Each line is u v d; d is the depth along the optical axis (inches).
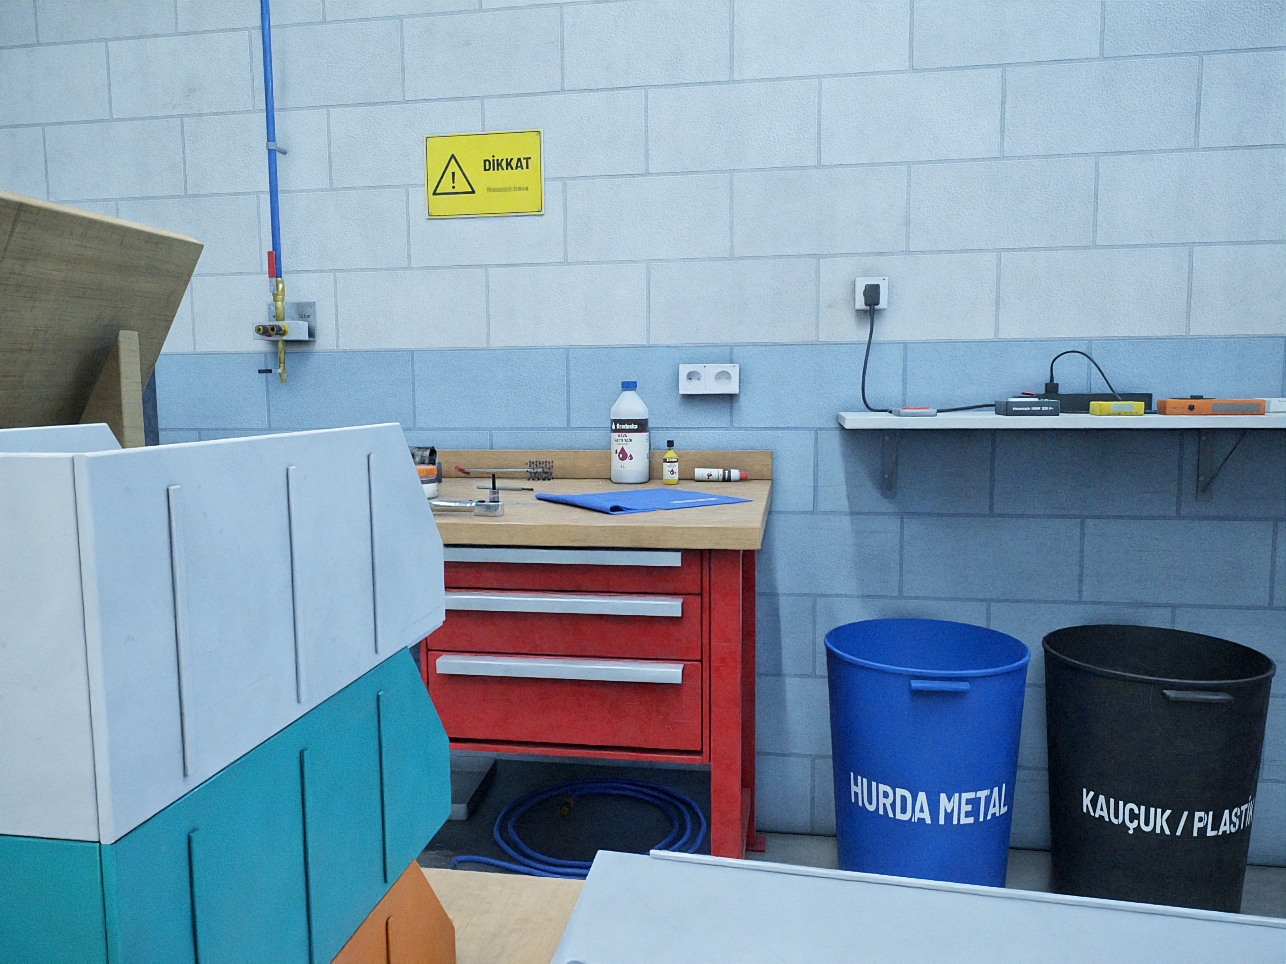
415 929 12.10
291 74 92.16
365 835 10.66
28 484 6.52
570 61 87.64
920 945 14.18
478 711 66.12
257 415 96.40
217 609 7.90
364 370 94.02
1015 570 85.72
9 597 6.64
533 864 72.08
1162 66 79.62
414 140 90.82
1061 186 81.85
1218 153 79.59
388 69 90.53
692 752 64.68
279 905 8.89
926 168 83.50
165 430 98.27
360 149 91.79
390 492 11.26
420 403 93.41
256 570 8.47
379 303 93.06
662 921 14.61
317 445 9.53
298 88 92.19
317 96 91.96
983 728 71.52
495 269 90.80
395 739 11.45
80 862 6.77
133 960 6.92
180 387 97.50
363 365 93.98
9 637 6.67
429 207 91.07
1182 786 68.95
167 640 7.27
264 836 8.63
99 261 14.29
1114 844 71.80
